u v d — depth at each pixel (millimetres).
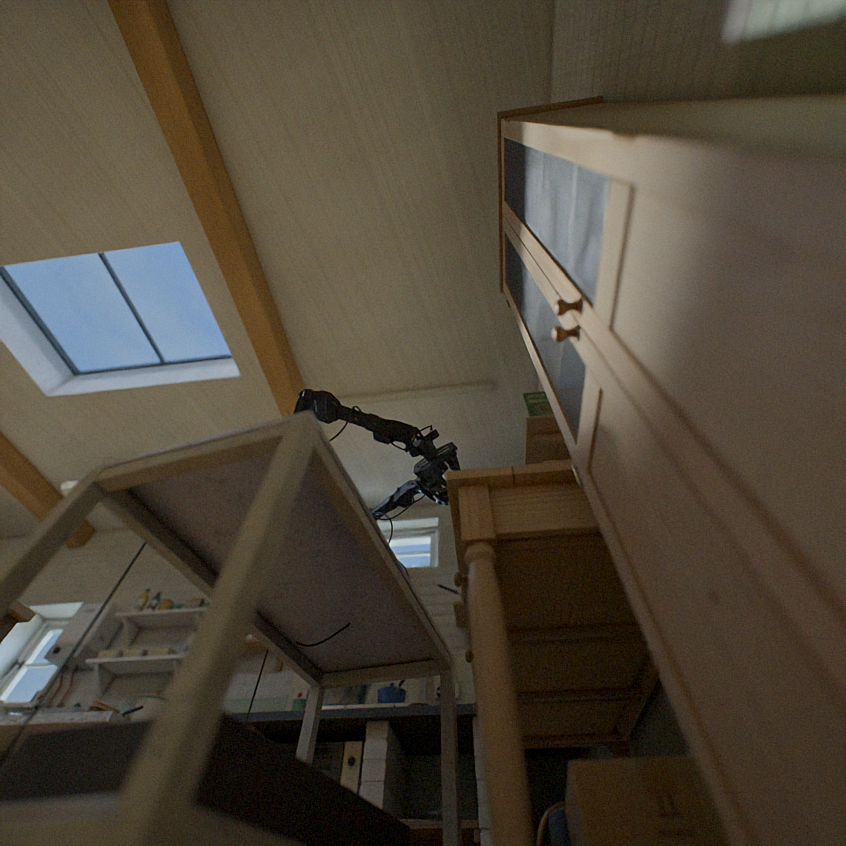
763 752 361
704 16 831
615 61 1237
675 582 491
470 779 2142
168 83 1782
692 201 378
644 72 1079
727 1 765
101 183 2172
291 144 2063
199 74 1902
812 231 258
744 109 549
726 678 406
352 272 2444
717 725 430
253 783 514
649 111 748
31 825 328
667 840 586
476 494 912
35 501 3417
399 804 1987
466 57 1861
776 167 281
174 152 1934
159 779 325
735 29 751
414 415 3079
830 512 271
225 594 452
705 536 408
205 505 853
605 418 674
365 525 844
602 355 644
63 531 692
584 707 1463
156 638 2981
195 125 1888
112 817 313
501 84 1917
